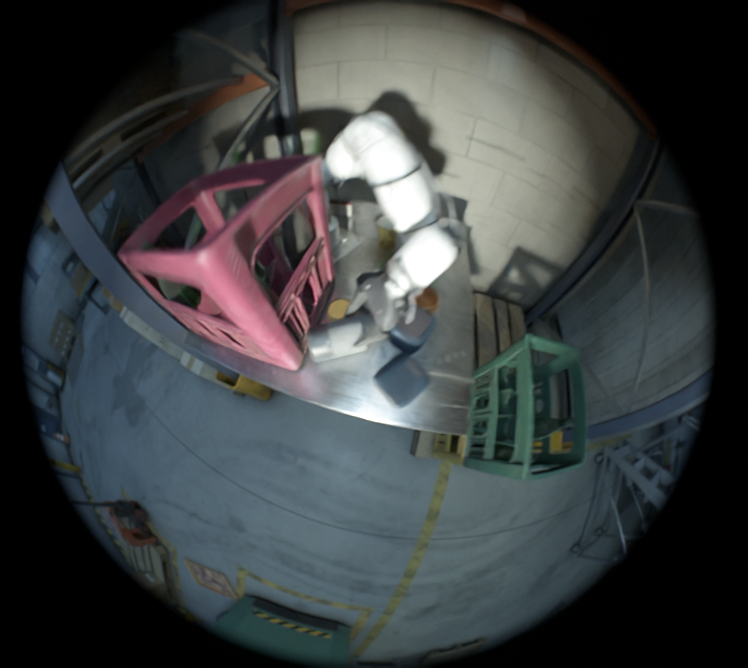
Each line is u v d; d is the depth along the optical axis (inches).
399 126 26.33
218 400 42.68
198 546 16.33
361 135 8.18
